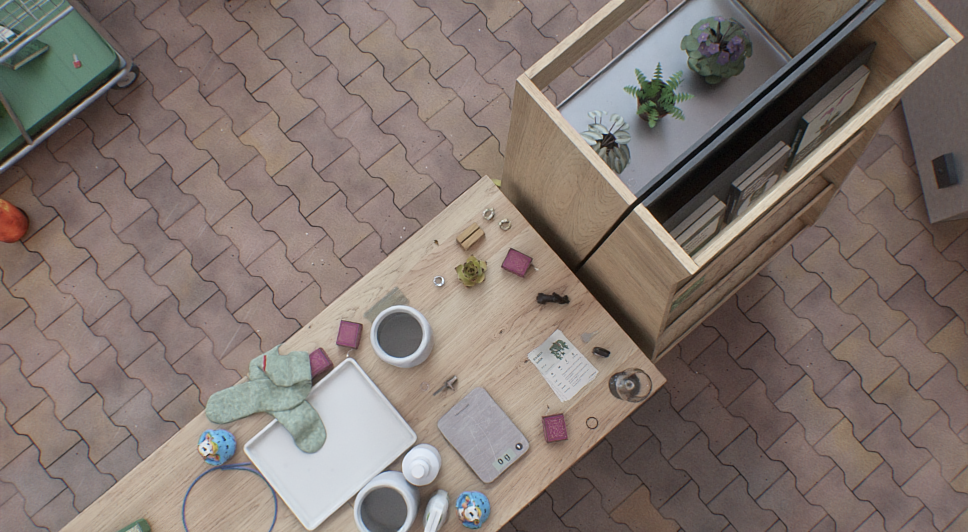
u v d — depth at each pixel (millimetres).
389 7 3293
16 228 3055
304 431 2143
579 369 2183
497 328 2201
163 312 3134
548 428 2128
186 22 3288
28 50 3004
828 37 1738
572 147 1642
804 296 3132
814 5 1913
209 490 2148
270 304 3136
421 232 2236
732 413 3075
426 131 3224
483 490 2145
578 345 2194
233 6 3296
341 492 2142
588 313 2205
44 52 3064
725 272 2370
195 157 3214
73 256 3164
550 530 3022
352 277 3149
